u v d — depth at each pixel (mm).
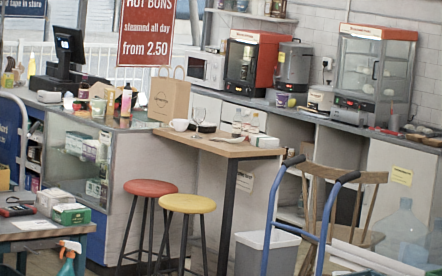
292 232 7040
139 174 5611
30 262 5792
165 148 5697
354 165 7063
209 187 5795
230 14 8148
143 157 5606
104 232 5566
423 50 6634
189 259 6209
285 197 7387
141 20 7899
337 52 6704
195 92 7713
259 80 7417
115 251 5601
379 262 3902
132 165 5566
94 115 5739
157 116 5855
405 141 6141
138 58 7953
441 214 6091
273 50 7451
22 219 3763
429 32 6588
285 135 7260
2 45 6203
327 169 5178
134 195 5399
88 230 3790
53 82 6338
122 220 5592
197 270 5908
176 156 5761
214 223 5771
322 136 6784
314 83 7440
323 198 6914
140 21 7894
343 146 6946
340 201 6655
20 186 5783
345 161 6990
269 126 7137
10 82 6580
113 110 5881
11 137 6378
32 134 5810
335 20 7251
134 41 7895
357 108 6608
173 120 5534
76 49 6298
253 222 5512
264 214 5440
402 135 6241
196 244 5680
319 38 7383
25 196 4125
